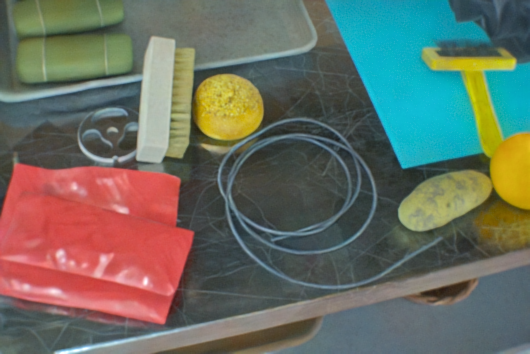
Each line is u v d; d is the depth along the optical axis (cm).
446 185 72.9
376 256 71.9
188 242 69.4
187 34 87.4
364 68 85.6
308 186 76.2
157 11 89.4
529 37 86.2
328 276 70.5
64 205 70.3
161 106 74.7
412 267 71.4
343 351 104.4
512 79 86.0
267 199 75.0
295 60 86.1
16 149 76.9
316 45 87.6
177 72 77.2
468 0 89.3
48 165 76.0
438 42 88.8
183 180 75.8
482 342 106.0
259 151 78.4
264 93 82.9
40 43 80.9
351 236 73.1
